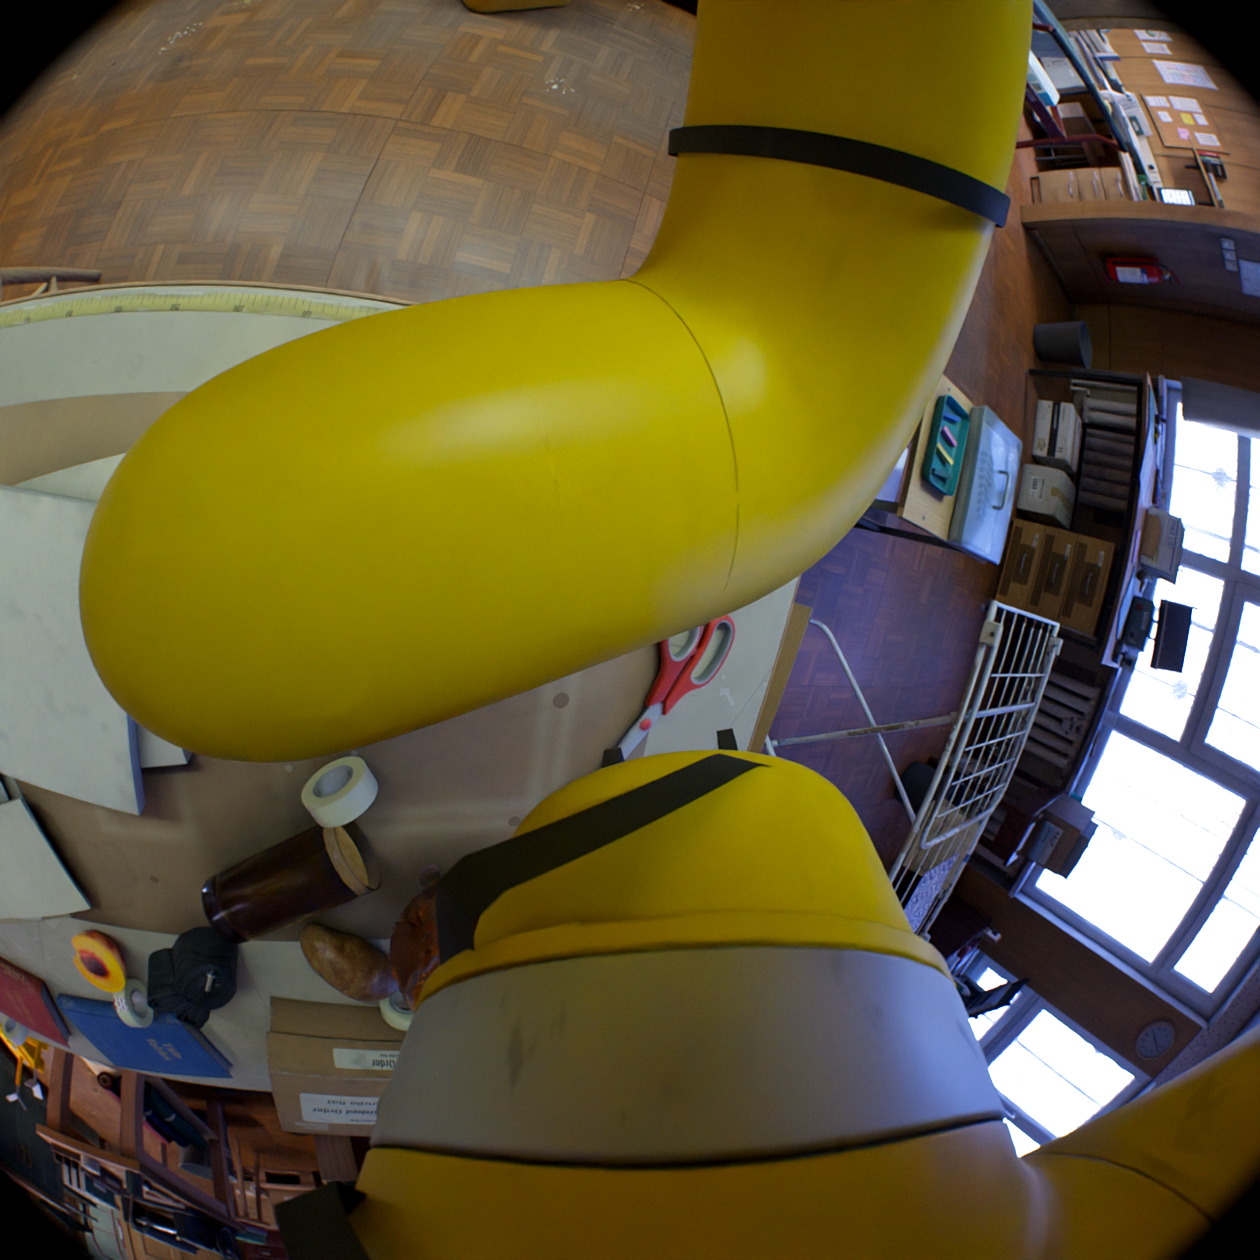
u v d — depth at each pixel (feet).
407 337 0.192
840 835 0.238
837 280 0.208
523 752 1.321
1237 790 4.210
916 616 6.299
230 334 0.687
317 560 0.175
